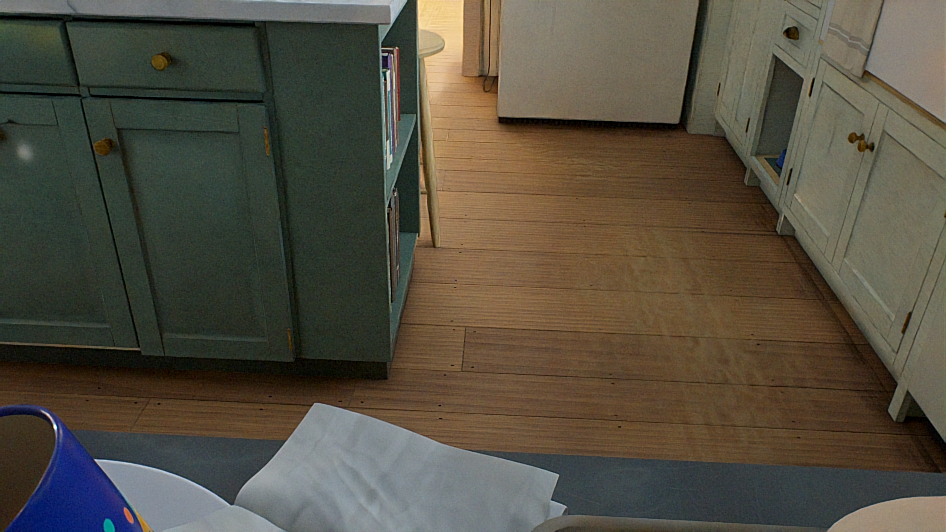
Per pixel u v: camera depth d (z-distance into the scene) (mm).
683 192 2873
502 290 2232
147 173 1525
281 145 1503
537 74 3348
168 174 1524
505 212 2689
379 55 1407
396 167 1769
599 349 1987
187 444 372
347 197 1553
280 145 1503
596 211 2712
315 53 1410
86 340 1741
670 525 303
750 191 2895
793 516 341
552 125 3498
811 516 341
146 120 1469
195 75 1421
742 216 2703
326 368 1849
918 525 197
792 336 2059
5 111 1475
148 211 1570
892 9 1813
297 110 1466
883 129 1874
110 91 1465
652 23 3218
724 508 344
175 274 1641
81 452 200
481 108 3689
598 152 3214
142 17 1392
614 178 2976
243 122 1461
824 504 347
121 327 1718
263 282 1639
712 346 2010
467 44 4085
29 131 1500
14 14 1401
